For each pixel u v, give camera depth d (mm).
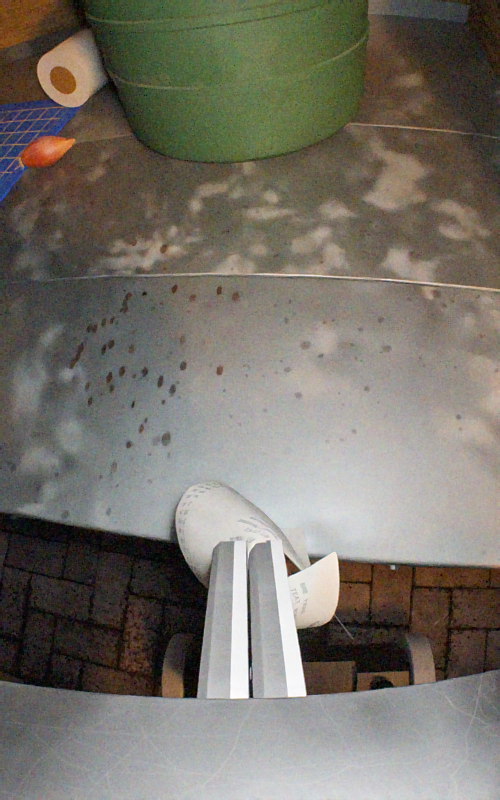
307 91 309
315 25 256
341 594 1033
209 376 298
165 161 388
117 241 356
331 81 311
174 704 54
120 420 296
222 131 335
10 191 413
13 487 289
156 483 277
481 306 290
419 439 264
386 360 286
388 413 273
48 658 1058
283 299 312
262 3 230
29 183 411
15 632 1092
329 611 146
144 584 1103
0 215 399
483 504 245
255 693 69
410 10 454
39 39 535
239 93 297
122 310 328
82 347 321
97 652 1052
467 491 249
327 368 289
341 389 283
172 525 266
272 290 316
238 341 305
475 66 403
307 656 833
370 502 255
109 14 251
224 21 239
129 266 344
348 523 253
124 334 320
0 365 328
